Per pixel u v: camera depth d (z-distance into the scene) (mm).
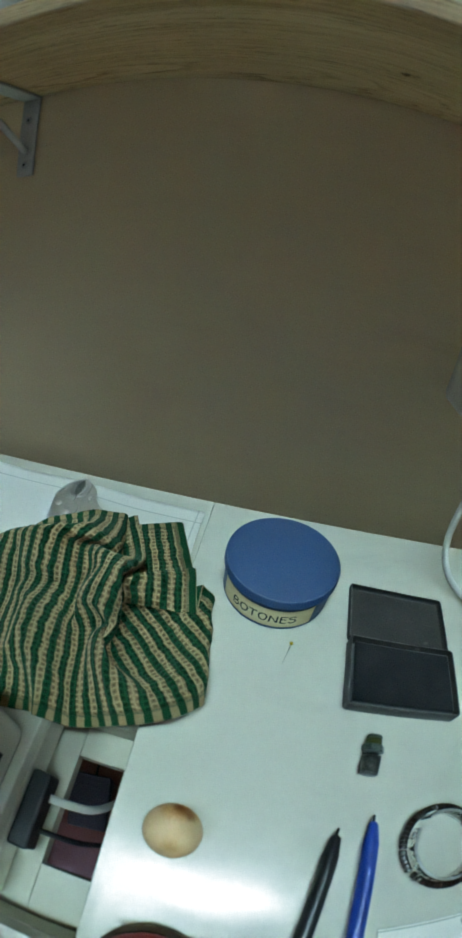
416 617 369
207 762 231
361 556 441
